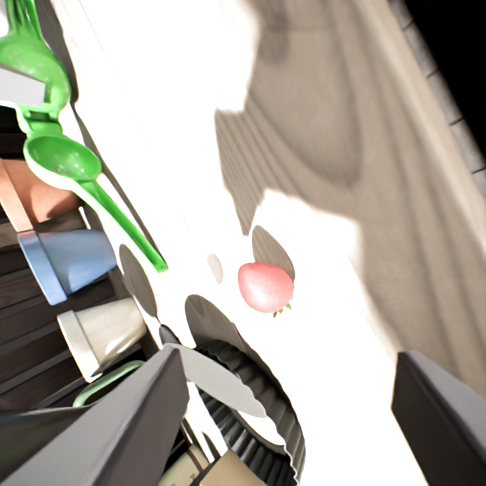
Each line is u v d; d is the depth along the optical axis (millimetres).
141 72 138
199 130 119
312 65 71
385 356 87
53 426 202
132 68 144
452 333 69
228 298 156
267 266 97
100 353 316
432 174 60
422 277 69
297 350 123
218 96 102
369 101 64
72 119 274
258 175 101
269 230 107
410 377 52
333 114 71
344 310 93
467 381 70
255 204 108
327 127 74
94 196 231
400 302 76
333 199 81
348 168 74
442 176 58
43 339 433
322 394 120
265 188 101
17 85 180
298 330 117
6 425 186
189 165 135
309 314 108
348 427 115
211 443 330
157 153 157
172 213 172
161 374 58
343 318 95
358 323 90
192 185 140
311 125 77
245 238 122
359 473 121
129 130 176
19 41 189
